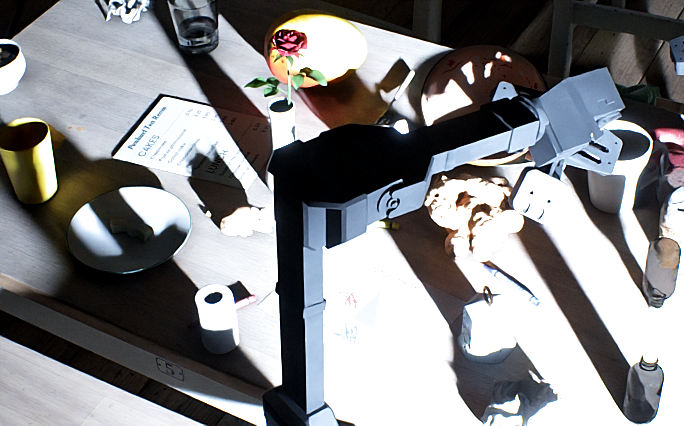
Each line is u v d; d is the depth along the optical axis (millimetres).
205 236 1657
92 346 1663
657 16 2254
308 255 1063
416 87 1873
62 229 1683
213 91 1895
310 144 1083
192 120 1841
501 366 1462
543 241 1614
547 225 1636
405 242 1627
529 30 3292
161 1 2093
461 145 1116
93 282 1604
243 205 1699
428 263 1596
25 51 2008
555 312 1521
